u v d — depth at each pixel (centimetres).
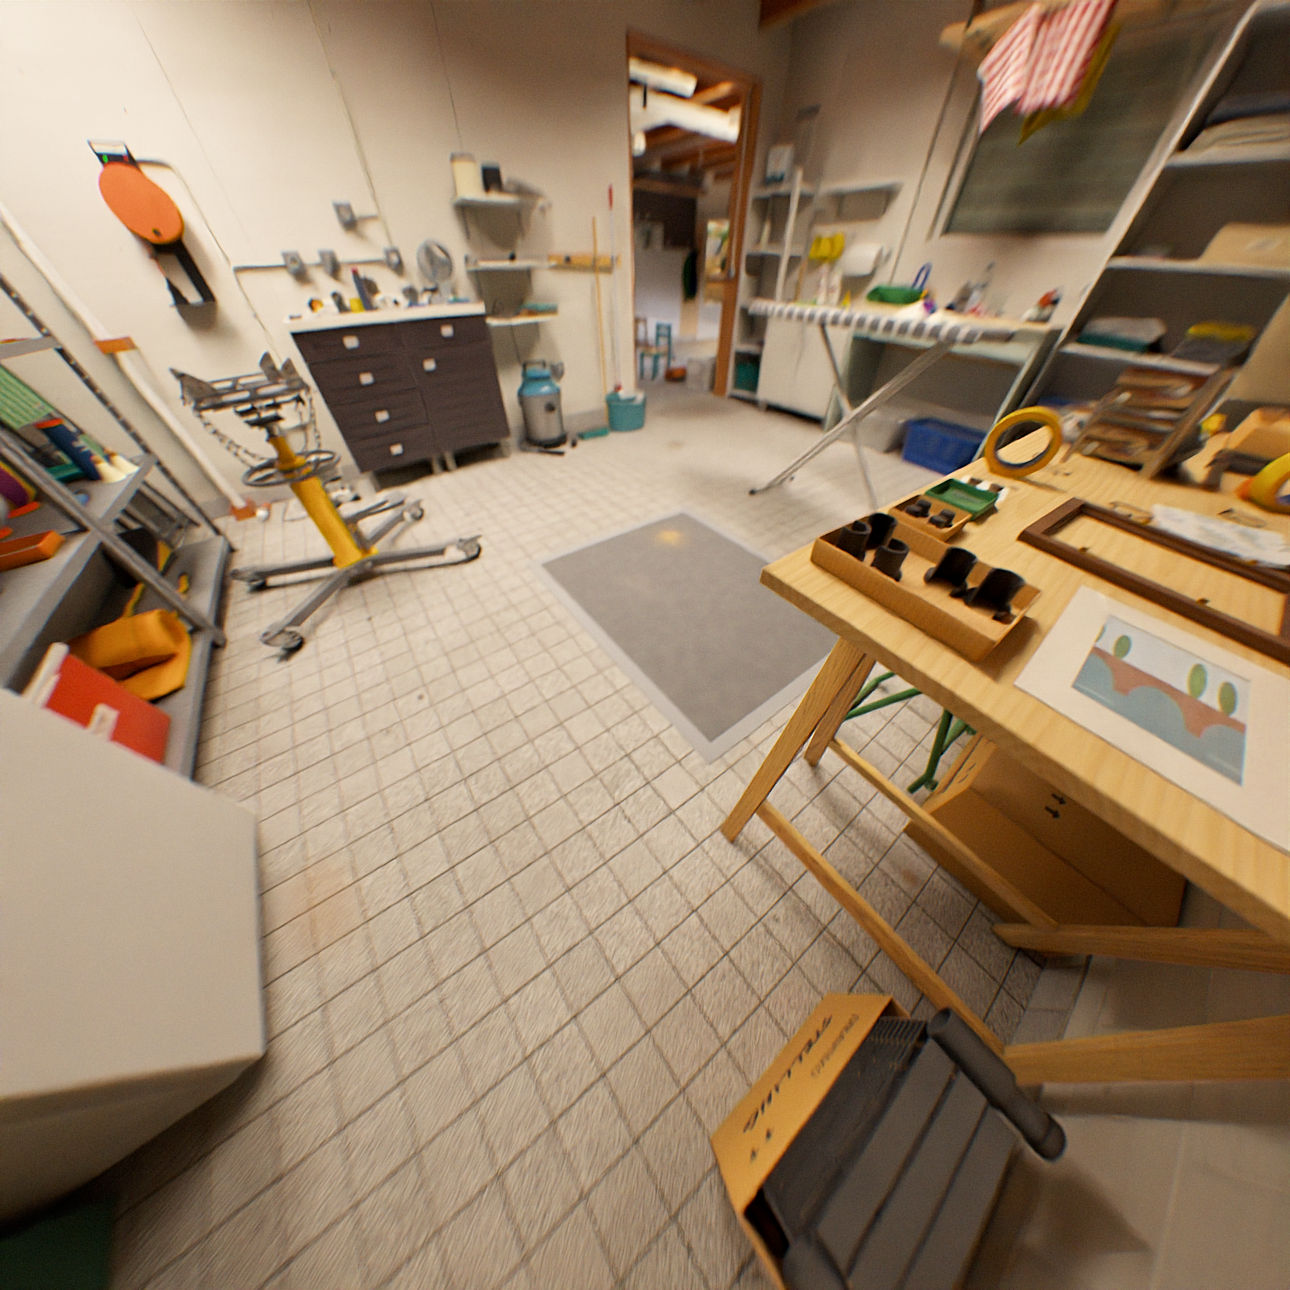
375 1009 68.2
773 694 122.3
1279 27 114.5
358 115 158.2
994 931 76.2
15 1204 42.3
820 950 75.8
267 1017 66.6
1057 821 67.0
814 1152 37.3
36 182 122.4
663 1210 52.2
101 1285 44.1
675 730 113.6
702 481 237.4
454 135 179.4
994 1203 46.0
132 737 87.2
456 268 213.3
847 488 235.3
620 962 74.8
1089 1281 33.8
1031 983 70.3
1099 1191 38.8
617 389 316.5
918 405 283.4
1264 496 56.9
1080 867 61.4
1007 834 69.3
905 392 286.3
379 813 95.0
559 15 172.8
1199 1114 37.1
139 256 146.0
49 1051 37.1
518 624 145.1
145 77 123.2
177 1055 48.0
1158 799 23.4
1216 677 31.0
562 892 83.7
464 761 105.8
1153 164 155.7
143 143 131.0
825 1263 26.8
